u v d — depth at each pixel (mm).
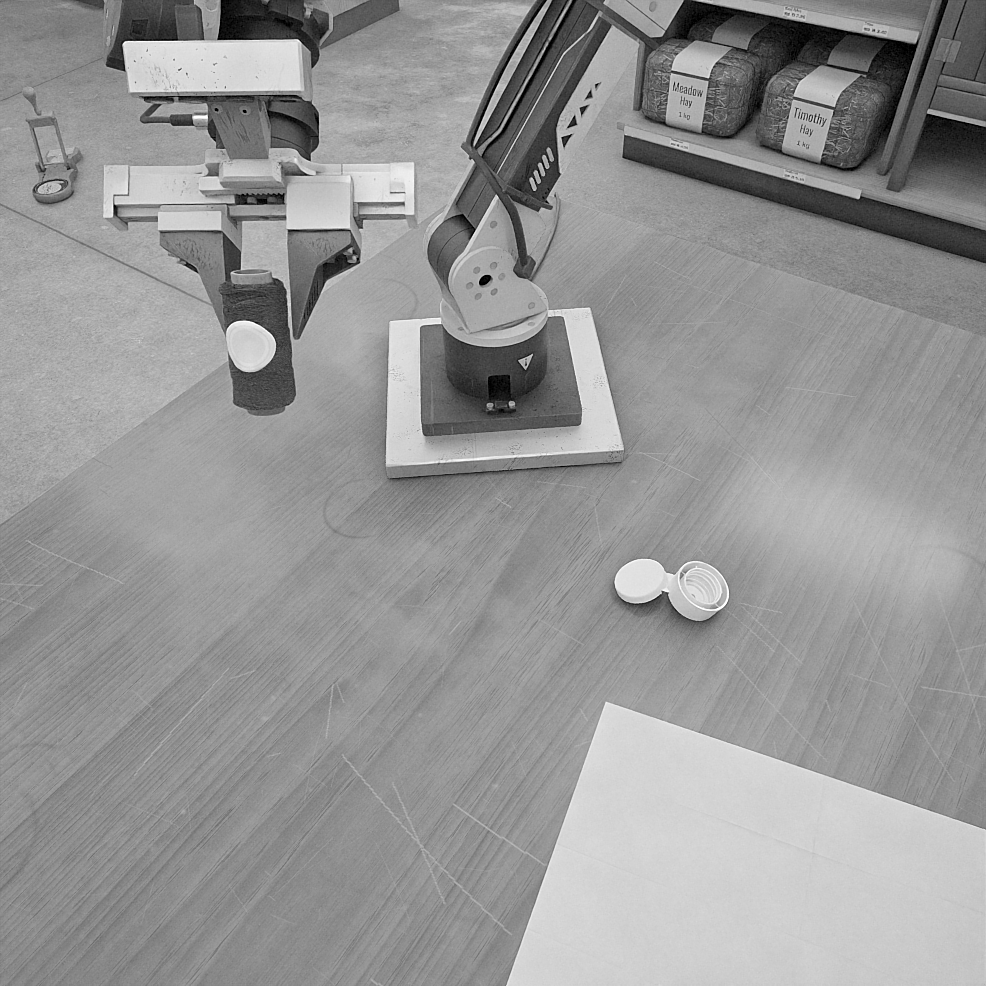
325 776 564
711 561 671
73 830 545
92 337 2064
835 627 627
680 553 677
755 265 939
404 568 676
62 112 2914
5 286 2222
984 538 677
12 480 1750
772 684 598
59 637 643
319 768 568
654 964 483
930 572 657
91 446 1809
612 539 689
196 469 757
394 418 767
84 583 677
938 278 2112
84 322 2105
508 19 3348
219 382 836
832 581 655
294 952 494
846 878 510
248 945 497
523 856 525
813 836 527
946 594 643
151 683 615
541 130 603
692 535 689
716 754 565
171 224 497
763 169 2301
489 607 649
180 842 538
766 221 2311
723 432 767
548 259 960
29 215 2460
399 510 717
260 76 429
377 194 508
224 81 430
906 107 2083
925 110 2004
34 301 2172
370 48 3199
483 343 709
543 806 546
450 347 737
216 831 542
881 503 705
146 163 2648
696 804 543
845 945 486
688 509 708
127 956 495
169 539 704
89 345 2043
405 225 2357
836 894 505
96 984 486
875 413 777
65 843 540
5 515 1686
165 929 504
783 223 2302
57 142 2764
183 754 577
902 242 2223
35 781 568
